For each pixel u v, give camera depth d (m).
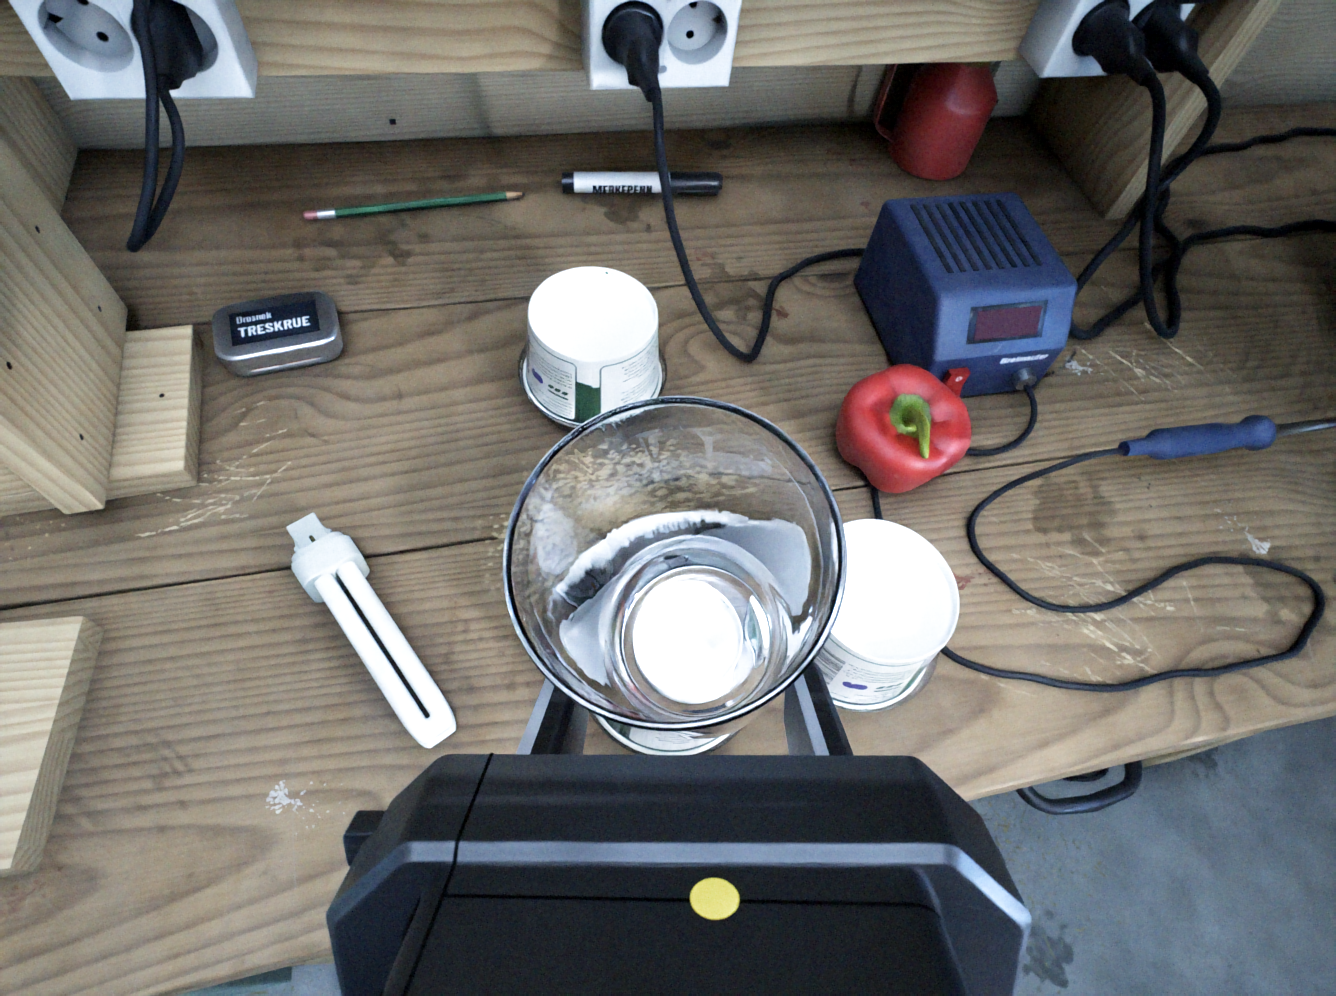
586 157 0.678
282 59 0.477
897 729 0.435
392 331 0.550
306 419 0.503
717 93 0.696
